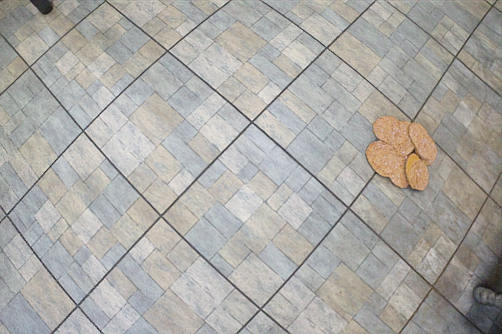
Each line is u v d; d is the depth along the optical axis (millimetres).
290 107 741
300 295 641
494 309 634
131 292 633
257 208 684
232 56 771
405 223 681
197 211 679
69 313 614
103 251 651
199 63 764
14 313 608
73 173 691
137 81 750
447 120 748
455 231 678
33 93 739
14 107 729
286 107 741
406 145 700
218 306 632
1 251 640
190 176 697
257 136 722
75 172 692
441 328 623
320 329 623
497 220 686
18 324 602
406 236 674
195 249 661
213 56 770
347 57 780
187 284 641
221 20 798
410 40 804
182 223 672
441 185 705
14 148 702
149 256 653
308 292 643
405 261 662
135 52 770
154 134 718
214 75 757
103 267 643
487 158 726
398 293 642
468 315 629
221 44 779
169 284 640
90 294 627
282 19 803
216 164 705
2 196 672
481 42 816
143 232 665
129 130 719
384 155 694
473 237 675
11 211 664
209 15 802
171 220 673
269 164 707
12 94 738
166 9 805
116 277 639
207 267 651
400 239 672
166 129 721
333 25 805
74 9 806
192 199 685
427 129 739
